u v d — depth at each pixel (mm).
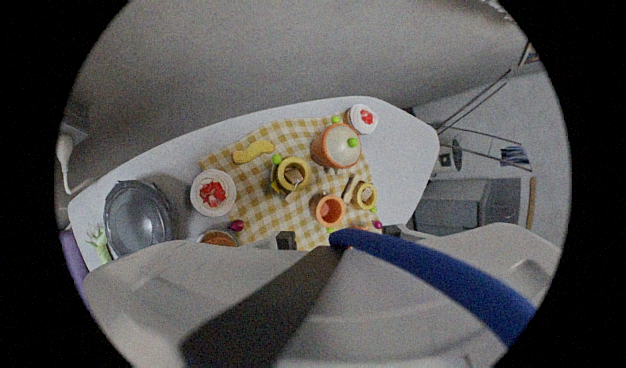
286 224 292
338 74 467
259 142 264
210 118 445
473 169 1386
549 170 511
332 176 335
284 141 296
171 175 212
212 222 240
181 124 380
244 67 281
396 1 158
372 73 515
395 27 244
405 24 230
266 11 154
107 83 94
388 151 413
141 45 93
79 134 80
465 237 53
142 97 185
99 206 137
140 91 169
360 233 57
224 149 251
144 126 270
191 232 224
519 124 741
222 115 467
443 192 1505
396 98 1060
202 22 125
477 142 1251
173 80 205
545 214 581
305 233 308
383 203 399
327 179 330
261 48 241
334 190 336
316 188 320
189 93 272
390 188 412
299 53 299
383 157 403
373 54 371
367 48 333
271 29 199
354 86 620
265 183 280
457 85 917
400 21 220
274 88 435
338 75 474
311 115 321
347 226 349
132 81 135
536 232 685
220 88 318
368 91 739
